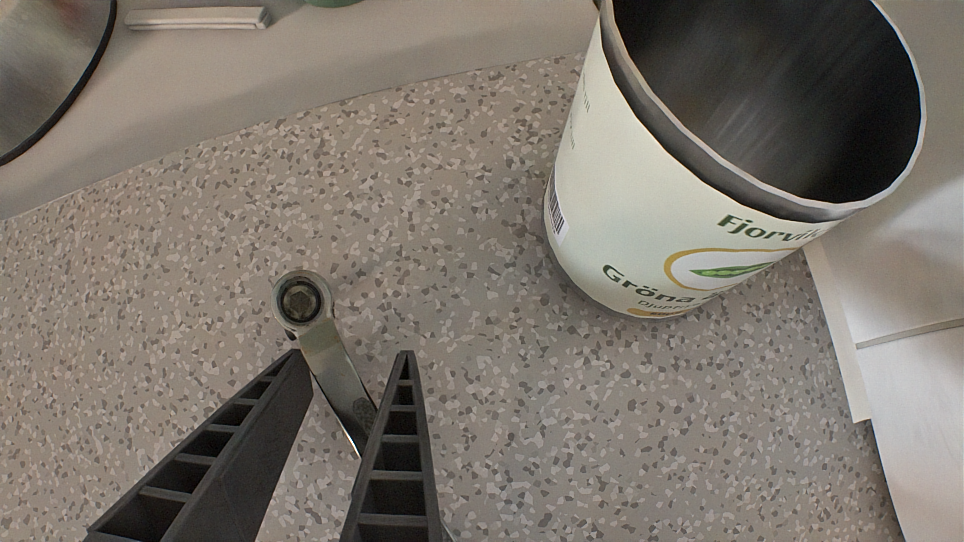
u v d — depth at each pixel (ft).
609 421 0.558
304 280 0.513
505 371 0.573
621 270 0.461
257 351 0.579
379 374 0.573
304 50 0.880
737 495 0.531
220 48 0.890
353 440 0.488
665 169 0.301
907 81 0.285
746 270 0.382
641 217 0.366
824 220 0.275
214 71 0.875
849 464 0.534
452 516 0.533
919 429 0.454
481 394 0.567
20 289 0.600
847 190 0.345
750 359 0.572
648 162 0.311
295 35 0.891
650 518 0.529
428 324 0.587
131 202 0.630
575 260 0.531
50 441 0.546
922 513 0.464
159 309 0.592
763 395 0.561
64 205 0.633
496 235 0.612
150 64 0.889
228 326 0.587
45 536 0.514
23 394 0.561
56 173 0.831
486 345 0.580
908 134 0.278
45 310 0.592
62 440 0.547
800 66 0.392
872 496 0.522
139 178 0.640
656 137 0.289
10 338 0.582
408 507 0.341
